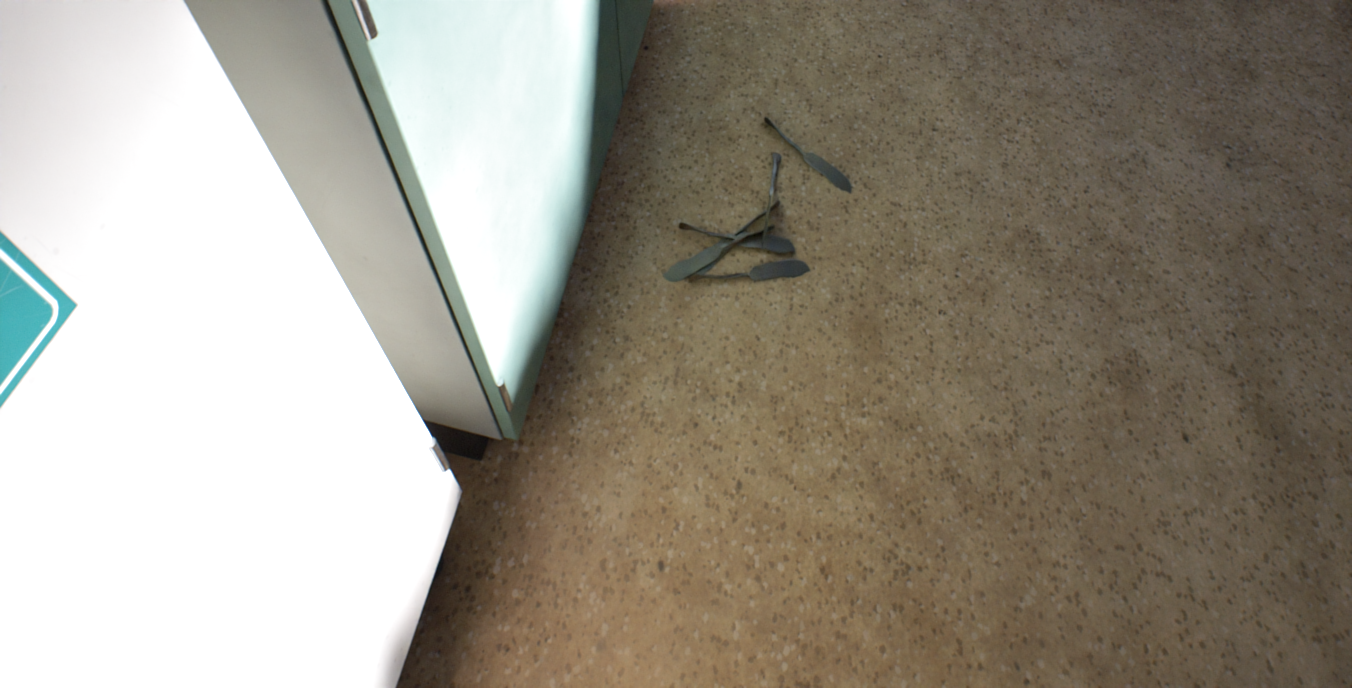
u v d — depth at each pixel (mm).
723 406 892
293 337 416
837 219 1065
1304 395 933
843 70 1251
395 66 433
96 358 293
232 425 375
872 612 768
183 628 359
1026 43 1312
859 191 1097
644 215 1055
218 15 411
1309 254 1064
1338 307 1013
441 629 742
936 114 1198
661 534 804
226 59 436
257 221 375
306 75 430
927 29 1323
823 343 948
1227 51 1322
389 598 577
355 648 533
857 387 914
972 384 923
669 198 1075
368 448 515
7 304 255
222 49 430
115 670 321
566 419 875
